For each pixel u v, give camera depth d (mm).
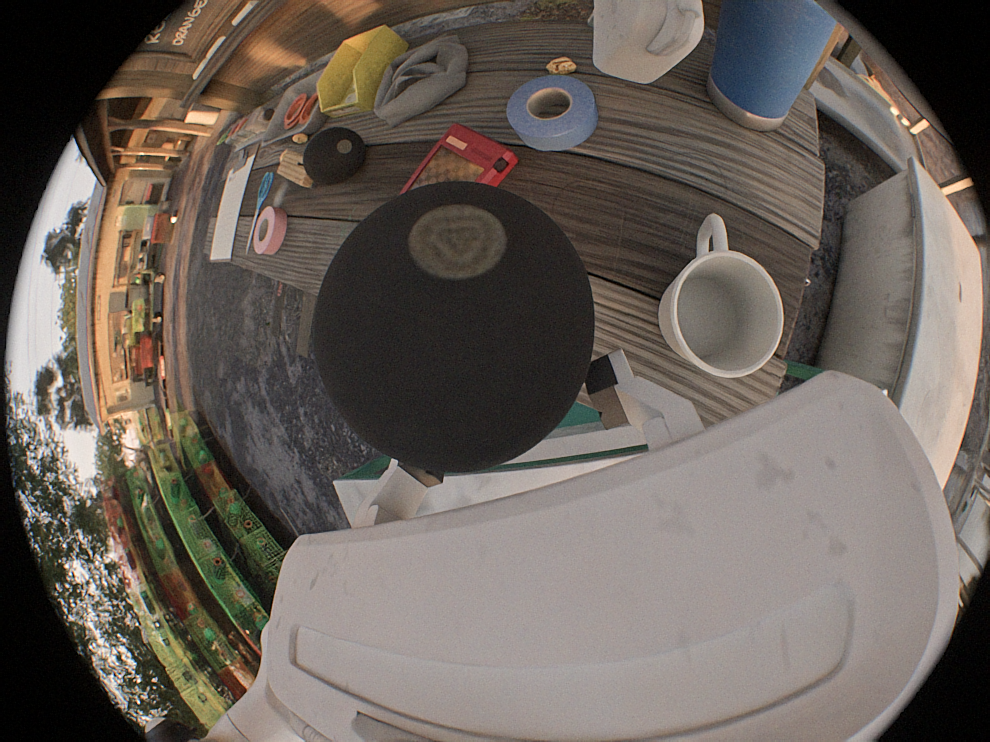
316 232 399
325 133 267
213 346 2367
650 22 58
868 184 464
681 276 171
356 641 57
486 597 53
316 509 1960
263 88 410
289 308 1665
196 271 2493
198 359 2698
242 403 2189
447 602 56
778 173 183
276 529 2435
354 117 339
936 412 228
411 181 299
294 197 411
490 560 59
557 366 70
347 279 62
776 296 149
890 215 297
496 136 279
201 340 2557
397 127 318
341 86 315
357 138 297
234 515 2146
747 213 211
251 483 2462
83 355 2956
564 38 216
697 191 225
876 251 404
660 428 68
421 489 123
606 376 91
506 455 78
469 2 218
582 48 215
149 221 3262
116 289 3662
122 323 4249
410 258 58
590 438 820
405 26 1005
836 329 637
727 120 188
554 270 68
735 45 88
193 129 1892
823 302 723
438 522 74
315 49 302
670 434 66
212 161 2222
